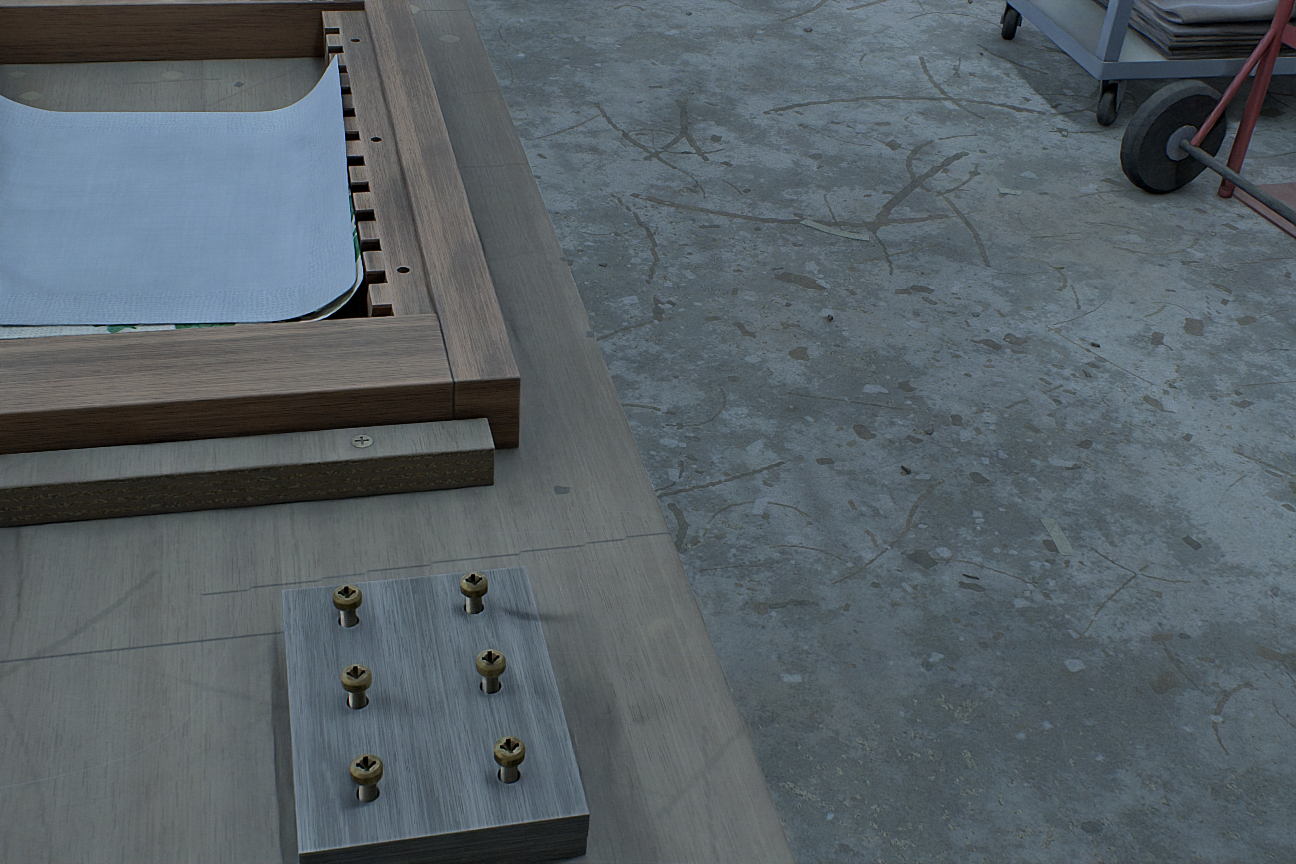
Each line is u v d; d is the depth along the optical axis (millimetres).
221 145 789
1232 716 1610
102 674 482
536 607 521
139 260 688
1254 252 2488
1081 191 2631
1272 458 2007
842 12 3278
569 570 538
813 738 1544
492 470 570
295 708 451
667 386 2050
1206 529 1872
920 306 2271
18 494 529
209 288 673
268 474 548
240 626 504
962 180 2635
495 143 818
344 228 690
